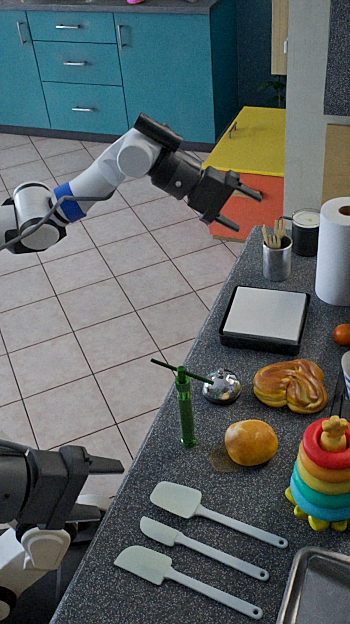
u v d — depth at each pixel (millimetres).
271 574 1048
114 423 2470
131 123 4180
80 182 1279
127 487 1201
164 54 3804
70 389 2630
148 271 3225
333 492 1019
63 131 4497
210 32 3632
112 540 1119
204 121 3985
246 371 1410
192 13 3573
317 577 1031
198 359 1451
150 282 3152
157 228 3530
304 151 2659
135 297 3069
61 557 1519
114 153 1298
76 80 4126
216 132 4031
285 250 1592
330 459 990
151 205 3728
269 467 1210
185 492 1164
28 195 1309
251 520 1127
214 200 1273
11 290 3192
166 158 1229
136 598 1035
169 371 2665
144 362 2718
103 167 1279
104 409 2530
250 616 995
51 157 4327
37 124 4454
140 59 3878
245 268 1704
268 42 4069
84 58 4007
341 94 2413
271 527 1114
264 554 1076
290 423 1288
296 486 1071
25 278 3262
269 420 1298
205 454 1245
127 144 1197
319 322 1515
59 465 796
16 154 4406
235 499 1163
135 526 1136
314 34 2357
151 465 1235
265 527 1115
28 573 1618
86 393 2605
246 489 1177
